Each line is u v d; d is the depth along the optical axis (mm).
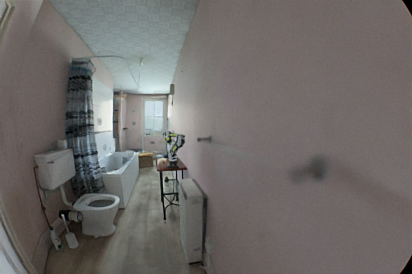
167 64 2769
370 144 140
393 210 86
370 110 138
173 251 1120
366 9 95
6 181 472
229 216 633
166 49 2142
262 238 389
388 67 96
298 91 290
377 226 103
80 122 1439
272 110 384
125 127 4985
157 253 1074
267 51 377
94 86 2165
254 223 443
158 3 1110
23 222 543
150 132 5732
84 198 1242
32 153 836
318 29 203
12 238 355
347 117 181
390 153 106
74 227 1172
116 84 3898
